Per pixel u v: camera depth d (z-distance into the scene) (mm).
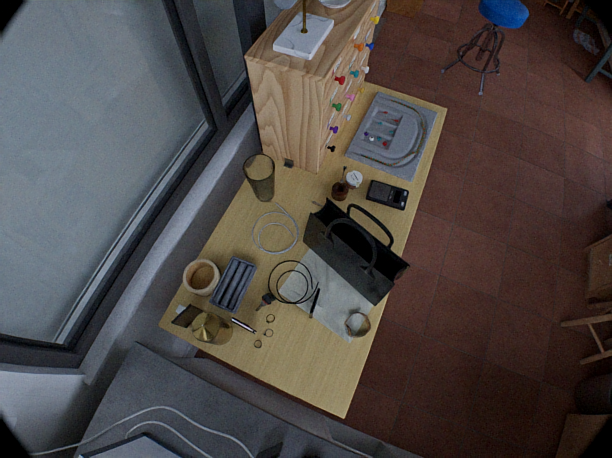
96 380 812
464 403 1388
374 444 1252
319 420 1131
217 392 713
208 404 701
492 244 1721
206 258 891
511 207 1820
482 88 2166
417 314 1565
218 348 791
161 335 1105
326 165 1024
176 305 835
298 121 820
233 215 948
